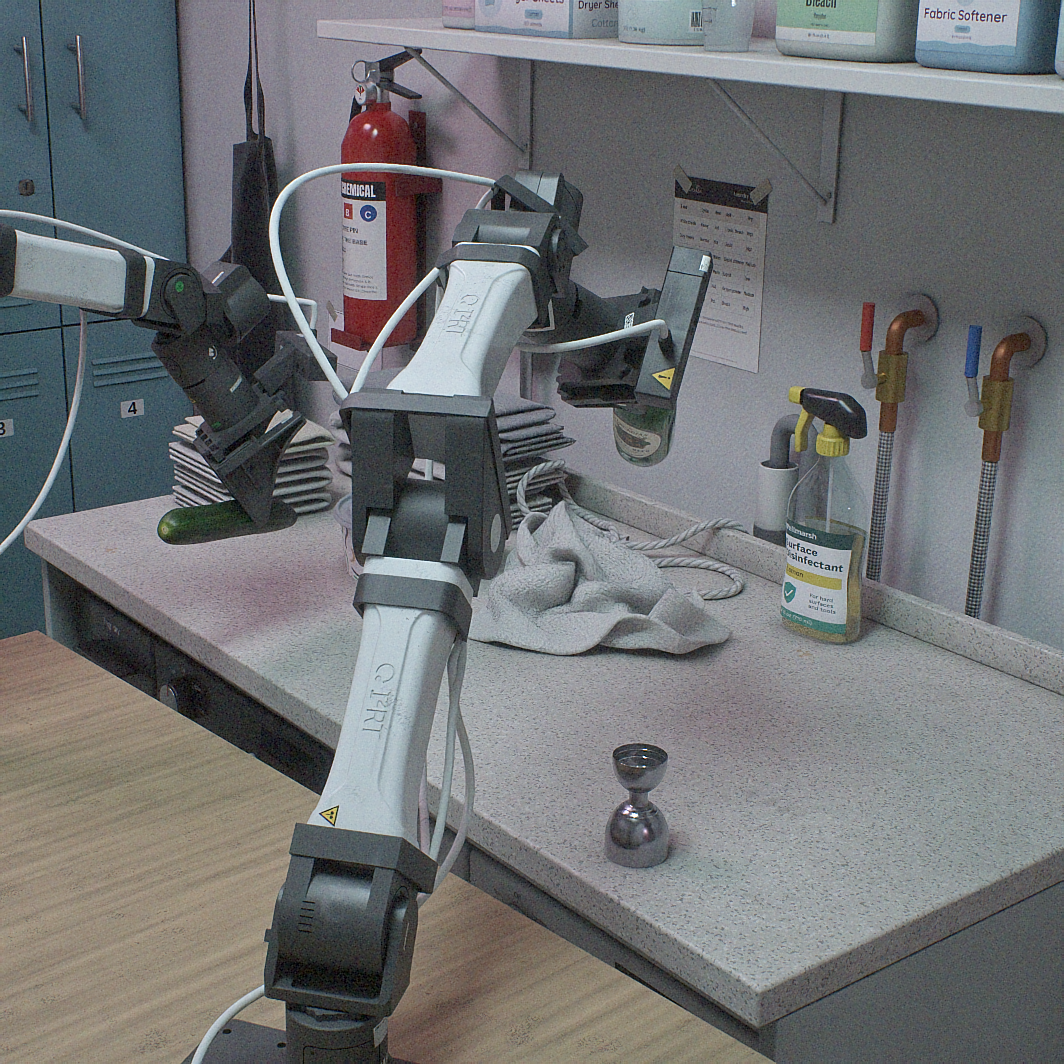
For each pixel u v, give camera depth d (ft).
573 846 4.725
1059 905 4.832
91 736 5.258
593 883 4.548
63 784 4.961
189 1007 3.947
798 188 6.709
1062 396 5.945
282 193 4.112
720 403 7.263
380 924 3.483
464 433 3.731
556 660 5.933
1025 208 5.924
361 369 3.908
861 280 6.547
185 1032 3.857
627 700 5.633
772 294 6.918
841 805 4.974
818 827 4.849
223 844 4.651
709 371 7.280
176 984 4.032
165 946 4.181
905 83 5.070
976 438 6.262
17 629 10.602
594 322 4.605
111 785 4.960
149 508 7.411
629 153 7.420
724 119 6.949
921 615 6.131
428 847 3.819
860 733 5.428
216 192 10.280
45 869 4.513
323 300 9.565
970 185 6.083
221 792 4.931
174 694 6.563
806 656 6.003
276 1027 3.880
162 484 10.951
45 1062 3.747
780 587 6.636
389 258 8.473
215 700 6.449
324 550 6.946
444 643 3.816
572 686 5.730
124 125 10.189
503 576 6.267
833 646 6.092
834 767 5.202
